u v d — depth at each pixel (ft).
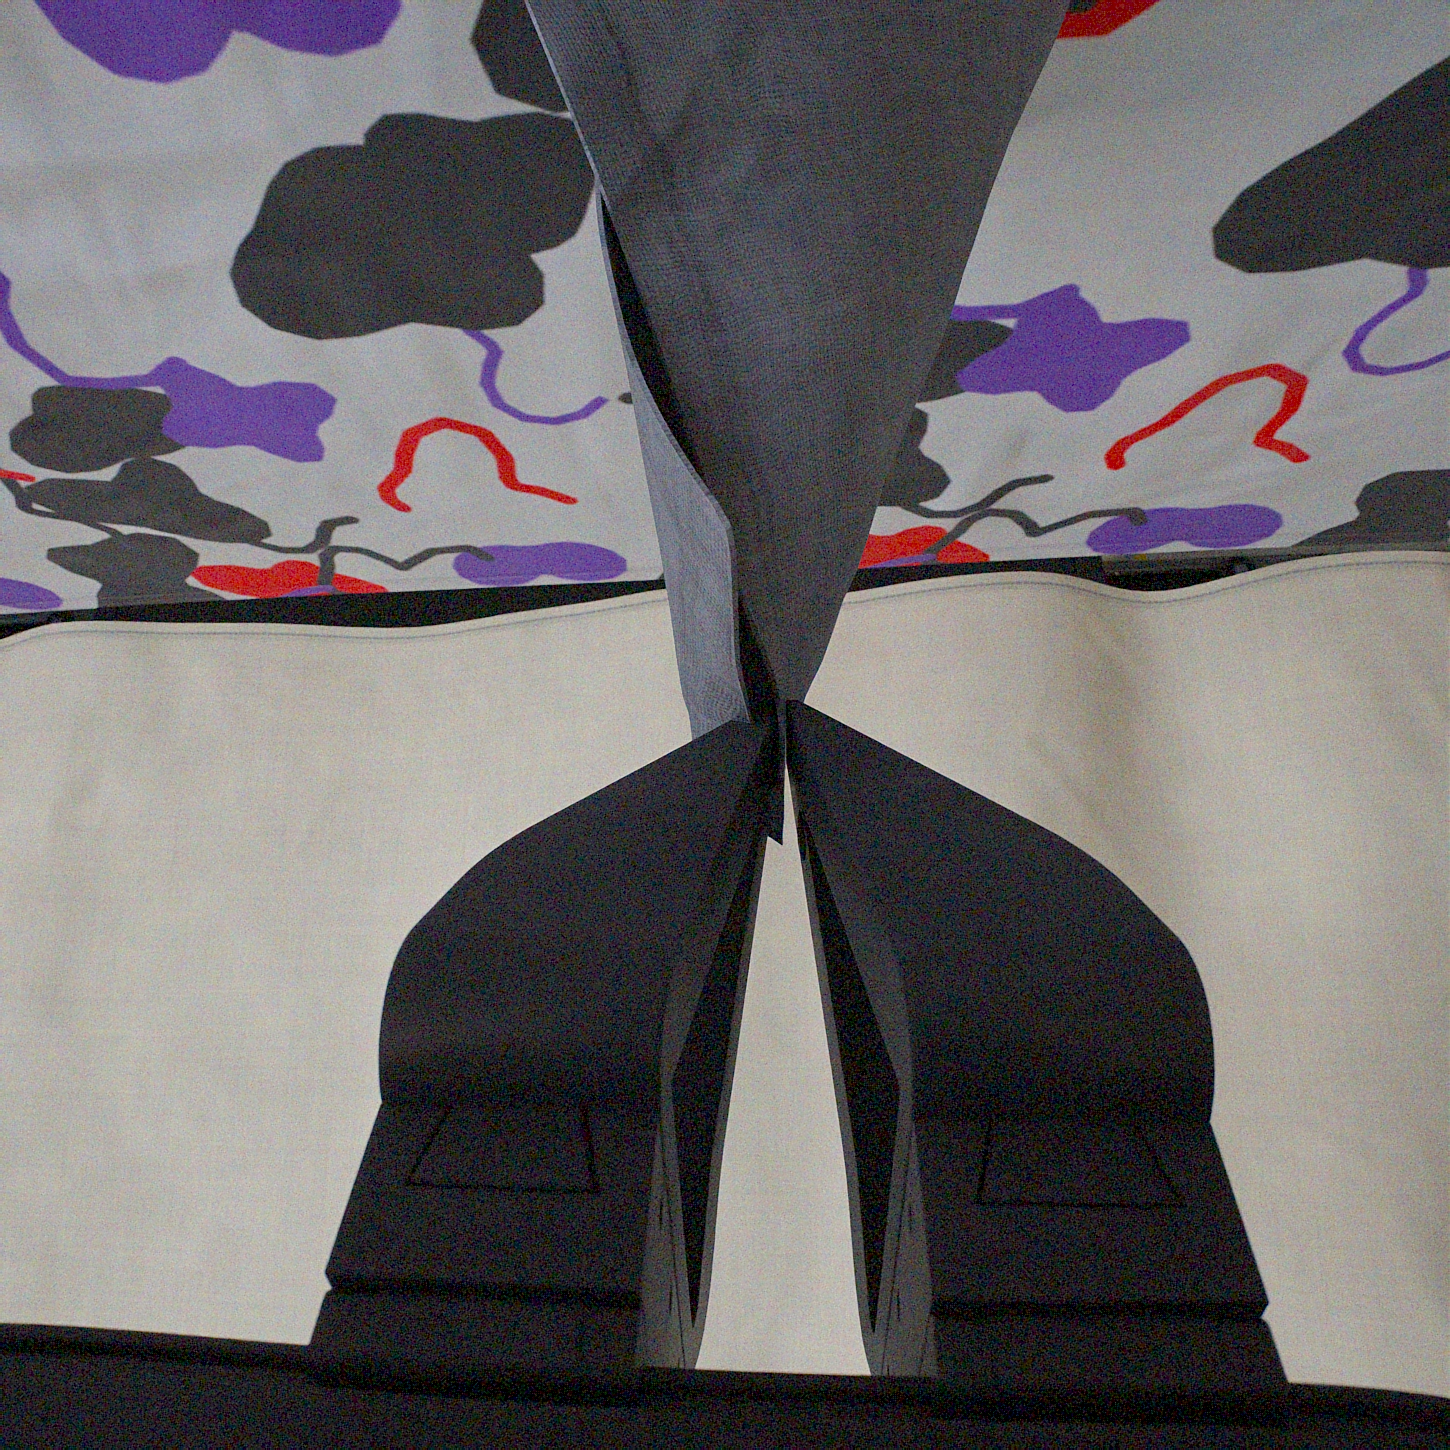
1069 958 0.236
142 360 1.139
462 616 2.397
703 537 0.359
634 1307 0.208
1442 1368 1.271
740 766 0.378
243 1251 1.540
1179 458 1.327
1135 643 1.666
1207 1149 0.224
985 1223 0.214
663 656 1.653
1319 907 1.452
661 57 0.448
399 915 1.671
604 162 0.425
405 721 1.778
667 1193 0.257
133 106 0.829
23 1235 1.543
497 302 1.060
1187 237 0.969
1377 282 1.017
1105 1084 0.228
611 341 1.116
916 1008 0.231
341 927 1.680
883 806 0.332
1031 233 0.970
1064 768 1.551
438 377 1.174
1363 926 1.422
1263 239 0.968
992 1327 0.200
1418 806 1.456
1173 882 1.557
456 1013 0.239
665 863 0.293
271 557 1.584
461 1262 0.213
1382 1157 1.341
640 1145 0.232
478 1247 0.215
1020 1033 0.228
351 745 1.771
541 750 1.672
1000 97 0.620
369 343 1.119
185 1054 1.630
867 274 0.511
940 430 1.270
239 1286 1.526
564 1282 0.209
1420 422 1.240
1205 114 0.838
